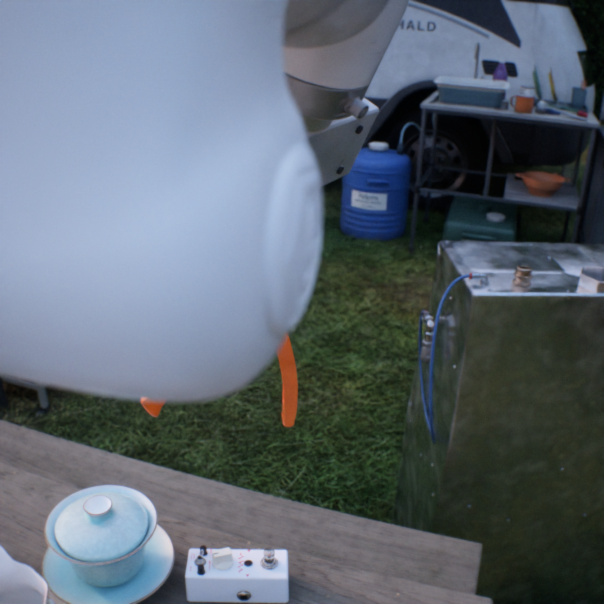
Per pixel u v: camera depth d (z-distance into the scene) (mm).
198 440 1948
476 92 3063
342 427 2030
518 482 1160
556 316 1012
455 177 4011
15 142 105
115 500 579
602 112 3307
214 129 108
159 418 2036
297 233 127
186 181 107
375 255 3366
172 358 118
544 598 1316
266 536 1041
